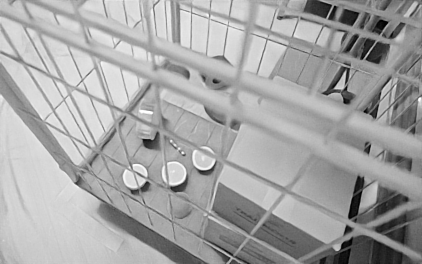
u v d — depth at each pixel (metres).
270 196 0.526
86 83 1.413
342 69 1.128
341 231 0.492
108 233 1.013
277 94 0.230
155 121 1.004
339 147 0.221
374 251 0.747
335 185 0.540
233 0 1.819
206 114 1.100
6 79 0.564
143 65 0.270
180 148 1.008
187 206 0.875
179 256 0.972
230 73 0.242
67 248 0.984
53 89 1.389
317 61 1.500
